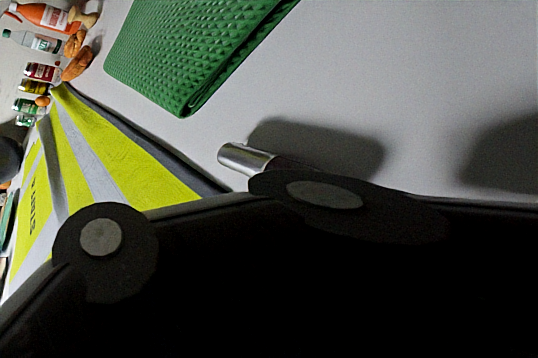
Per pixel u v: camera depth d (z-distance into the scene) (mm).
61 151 312
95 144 205
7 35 523
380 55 58
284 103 75
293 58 77
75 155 251
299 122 69
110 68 215
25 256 310
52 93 457
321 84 67
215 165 91
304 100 70
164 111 132
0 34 636
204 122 103
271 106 78
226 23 97
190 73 108
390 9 59
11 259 398
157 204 110
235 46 89
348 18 66
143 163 131
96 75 281
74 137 277
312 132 65
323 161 61
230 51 91
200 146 100
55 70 518
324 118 64
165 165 114
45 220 277
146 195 119
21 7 496
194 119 109
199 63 105
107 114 203
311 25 75
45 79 524
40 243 266
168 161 113
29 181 476
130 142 151
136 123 157
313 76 70
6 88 767
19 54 687
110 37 278
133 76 162
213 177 90
